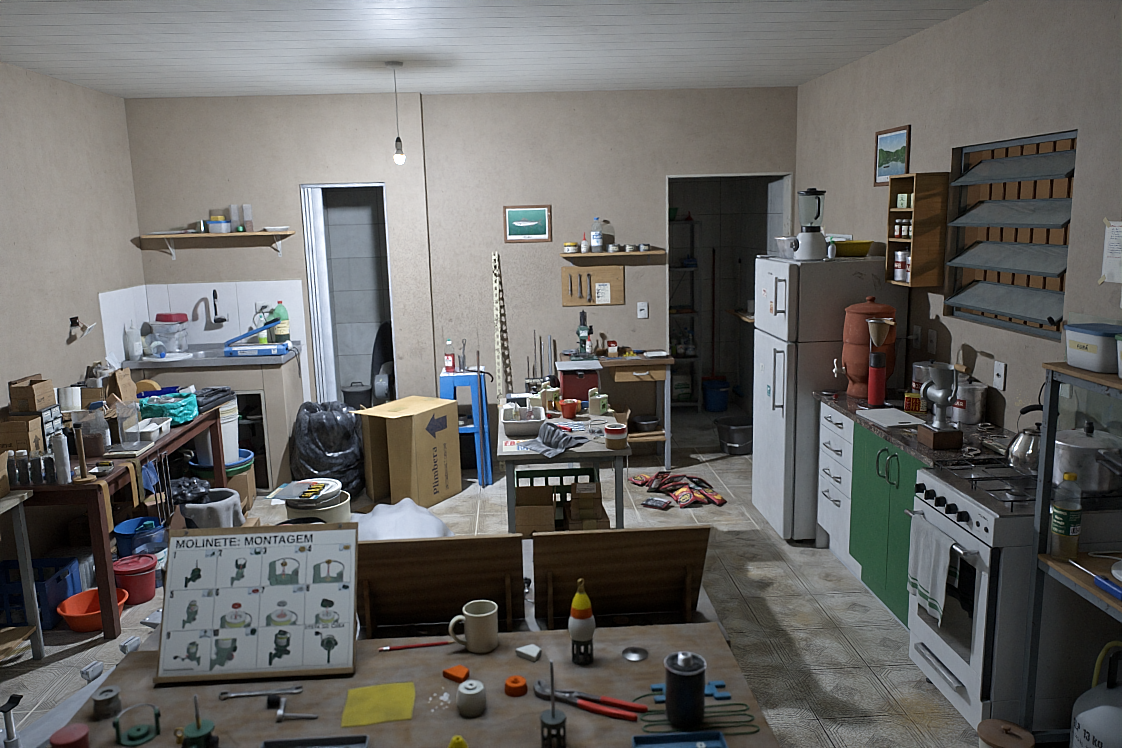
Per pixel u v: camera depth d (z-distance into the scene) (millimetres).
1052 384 2540
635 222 6192
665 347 6367
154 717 1655
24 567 3595
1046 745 2904
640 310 6307
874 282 4435
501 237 6162
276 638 1876
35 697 3378
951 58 3979
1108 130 2960
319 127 5848
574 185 6123
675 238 7853
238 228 5776
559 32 4047
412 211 5980
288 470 5753
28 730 2815
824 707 3160
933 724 3038
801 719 3091
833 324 4463
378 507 4887
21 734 2793
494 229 6149
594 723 1656
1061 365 2511
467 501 5554
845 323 4295
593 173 6115
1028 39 3391
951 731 2995
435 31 3948
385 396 7021
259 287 6014
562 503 4866
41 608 3912
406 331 6127
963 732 2988
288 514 4688
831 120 5473
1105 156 2979
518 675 1837
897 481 3609
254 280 6002
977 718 2834
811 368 4499
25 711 3284
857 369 4237
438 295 6213
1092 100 3035
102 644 3791
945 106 4049
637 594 2182
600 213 6167
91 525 3738
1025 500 2712
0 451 3543
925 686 3279
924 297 4324
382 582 2093
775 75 5553
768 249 6908
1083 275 3116
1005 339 3625
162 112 5779
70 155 5021
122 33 3808
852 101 5131
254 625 1883
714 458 6356
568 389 4660
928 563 2990
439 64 4806
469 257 6176
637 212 6180
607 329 6321
